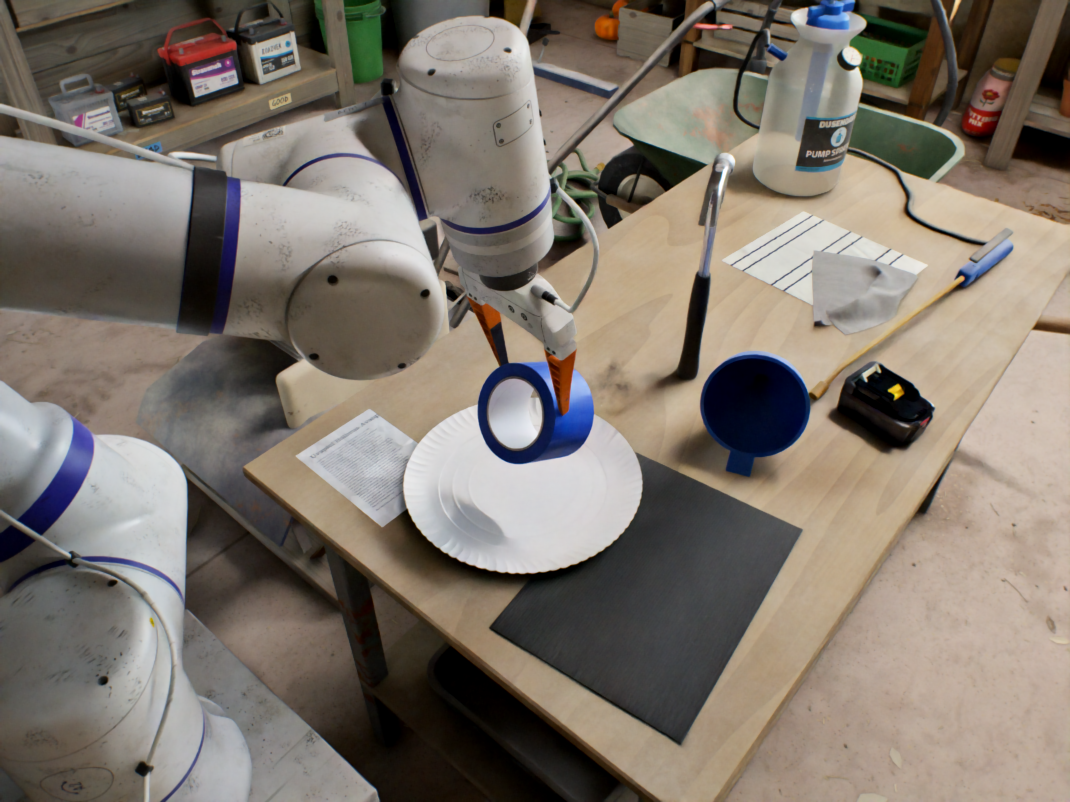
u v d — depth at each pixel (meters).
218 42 3.368
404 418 1.163
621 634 0.904
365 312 0.509
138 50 3.469
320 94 3.677
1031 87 3.188
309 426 1.150
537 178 0.673
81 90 3.074
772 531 1.011
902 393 1.135
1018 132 3.301
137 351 2.491
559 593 0.944
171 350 2.495
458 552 0.978
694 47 4.018
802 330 1.319
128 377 2.400
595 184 2.857
